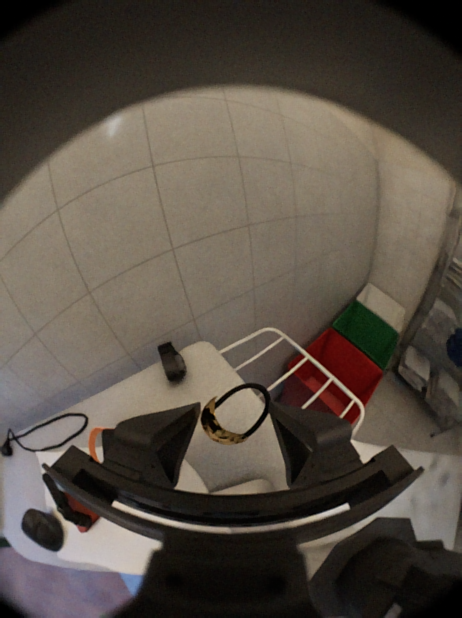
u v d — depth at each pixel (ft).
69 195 0.402
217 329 1.389
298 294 1.766
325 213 1.345
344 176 1.178
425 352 2.108
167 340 1.188
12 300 0.403
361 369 2.304
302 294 1.814
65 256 0.557
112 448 0.167
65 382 0.841
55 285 0.584
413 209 1.303
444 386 1.051
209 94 0.316
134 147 0.431
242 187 0.854
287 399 2.940
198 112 0.405
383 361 2.363
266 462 0.572
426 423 1.334
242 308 1.414
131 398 0.897
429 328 1.539
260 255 1.222
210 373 0.981
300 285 1.702
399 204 1.577
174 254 0.906
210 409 0.353
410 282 2.244
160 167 0.576
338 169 1.077
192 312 1.180
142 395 0.911
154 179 0.606
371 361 2.068
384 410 2.361
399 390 2.492
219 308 1.287
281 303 1.672
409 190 1.118
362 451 0.507
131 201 0.618
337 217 1.486
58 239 0.487
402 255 2.200
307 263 1.582
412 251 1.866
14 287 0.392
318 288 1.971
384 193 1.768
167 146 0.508
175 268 0.954
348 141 0.845
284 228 1.196
